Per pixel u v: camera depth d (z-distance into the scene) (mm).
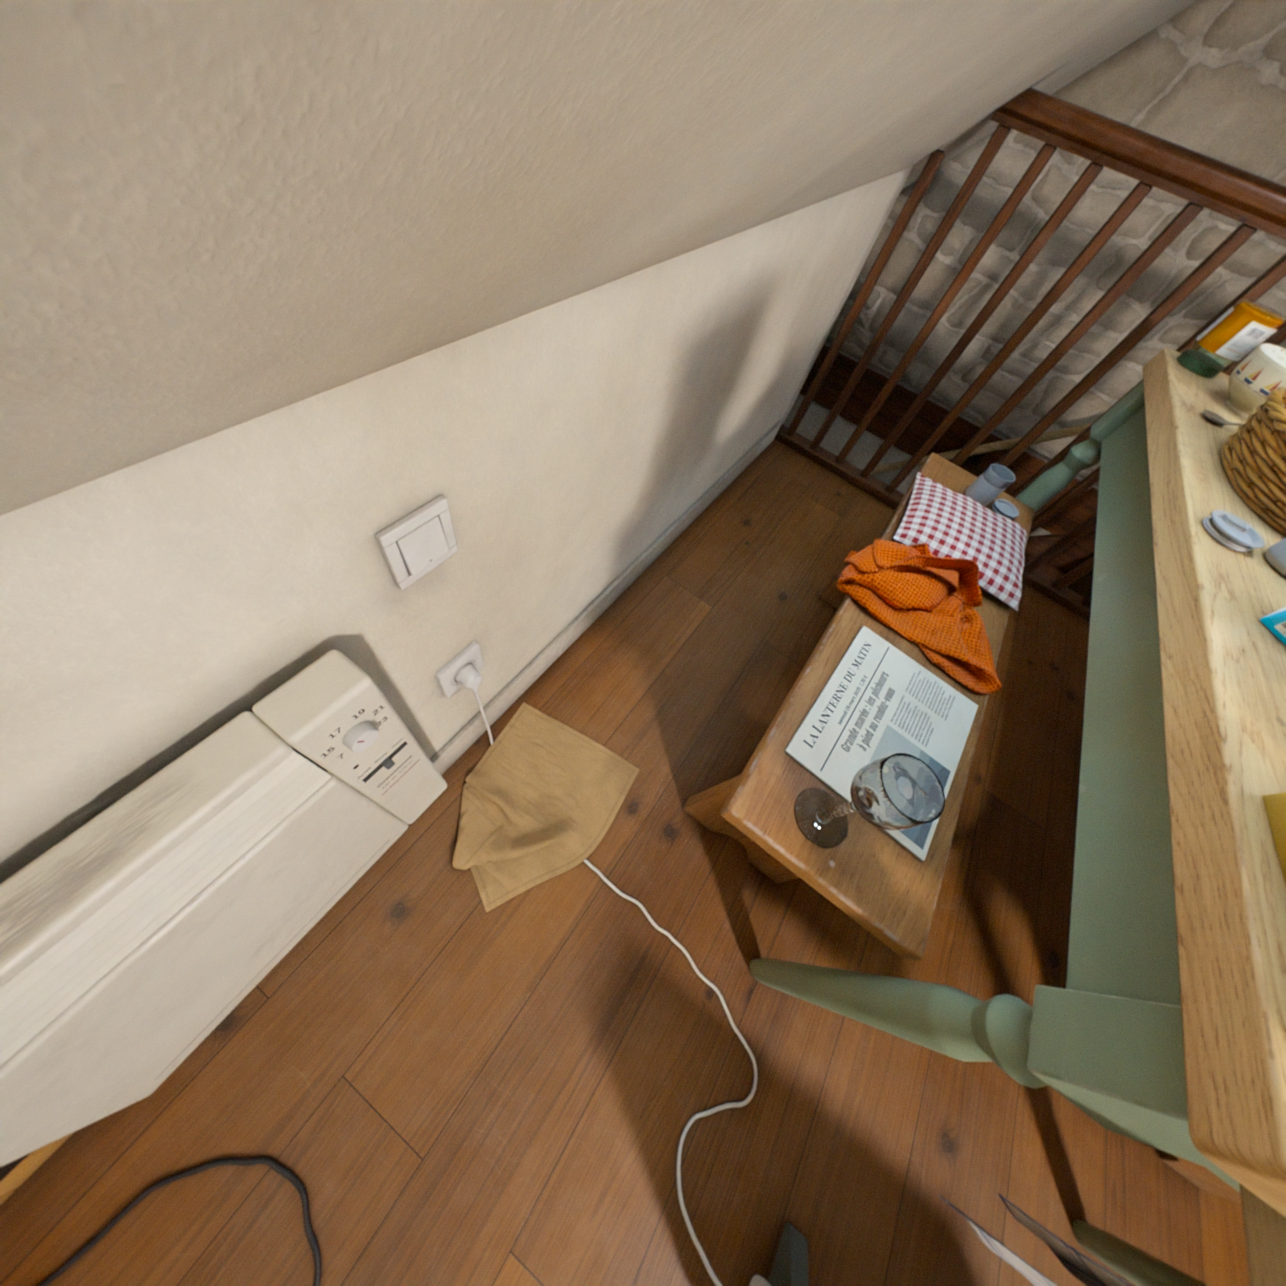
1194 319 1686
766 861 892
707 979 830
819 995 626
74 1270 555
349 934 768
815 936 905
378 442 373
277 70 104
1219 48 1347
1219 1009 261
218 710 398
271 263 163
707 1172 704
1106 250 1697
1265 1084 230
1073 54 879
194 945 442
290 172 132
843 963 890
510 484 555
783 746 606
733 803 554
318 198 147
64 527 246
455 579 578
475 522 542
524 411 498
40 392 159
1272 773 338
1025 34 491
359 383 332
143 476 261
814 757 600
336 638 465
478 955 787
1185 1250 766
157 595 304
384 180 156
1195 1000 272
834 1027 833
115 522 263
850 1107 778
